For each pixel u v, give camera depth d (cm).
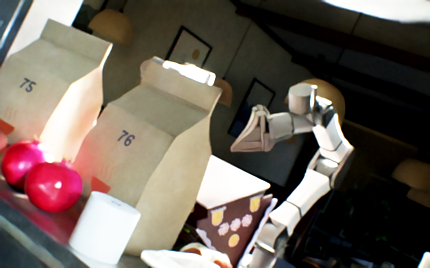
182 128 99.4
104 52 119.3
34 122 115.3
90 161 106.3
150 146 99.4
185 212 104.5
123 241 89.2
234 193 109.8
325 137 160.8
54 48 125.6
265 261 159.3
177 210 103.3
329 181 168.6
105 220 87.0
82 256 85.8
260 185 113.8
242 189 111.6
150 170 97.0
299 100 144.5
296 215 162.7
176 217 103.5
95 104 122.3
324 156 172.6
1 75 123.9
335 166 169.7
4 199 96.1
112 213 87.0
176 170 100.8
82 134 122.4
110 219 87.0
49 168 98.5
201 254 97.4
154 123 102.4
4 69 124.4
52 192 97.2
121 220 87.6
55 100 115.2
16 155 104.1
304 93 144.7
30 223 90.9
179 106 105.0
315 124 151.5
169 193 101.3
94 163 105.4
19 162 103.6
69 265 84.6
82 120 121.4
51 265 120.3
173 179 101.0
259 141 149.0
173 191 101.8
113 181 100.9
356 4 110.6
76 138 121.7
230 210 109.6
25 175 103.8
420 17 101.6
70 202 99.5
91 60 120.6
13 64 123.7
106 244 87.3
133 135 102.5
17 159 103.7
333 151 166.0
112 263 89.1
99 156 105.1
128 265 92.6
